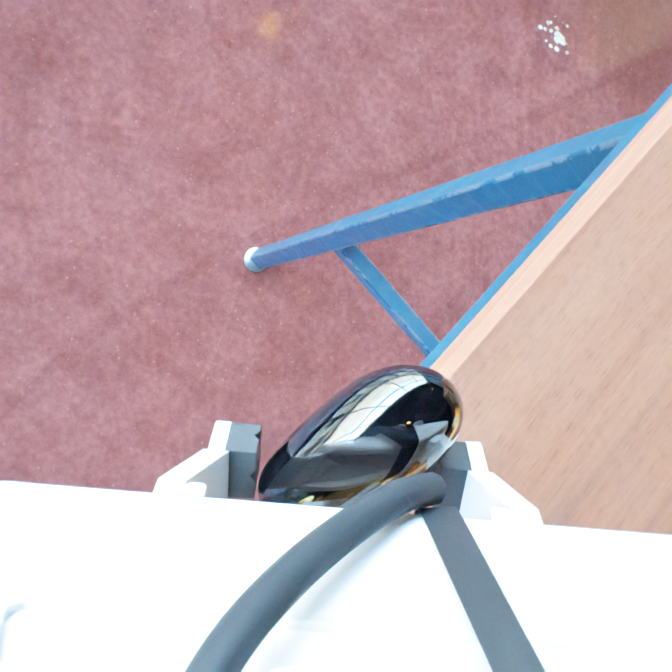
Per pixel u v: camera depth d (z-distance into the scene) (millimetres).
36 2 1295
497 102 1628
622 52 1748
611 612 169
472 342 383
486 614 157
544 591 173
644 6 1770
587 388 403
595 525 406
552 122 1679
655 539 192
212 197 1407
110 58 1340
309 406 1478
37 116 1297
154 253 1369
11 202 1283
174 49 1380
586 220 403
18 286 1288
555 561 181
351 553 178
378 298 1069
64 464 1317
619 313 410
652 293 419
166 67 1375
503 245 1635
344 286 1503
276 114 1450
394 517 181
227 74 1415
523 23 1650
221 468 223
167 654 153
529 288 389
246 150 1429
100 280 1336
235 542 178
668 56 1797
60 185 1311
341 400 216
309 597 166
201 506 188
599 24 1723
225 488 228
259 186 1439
